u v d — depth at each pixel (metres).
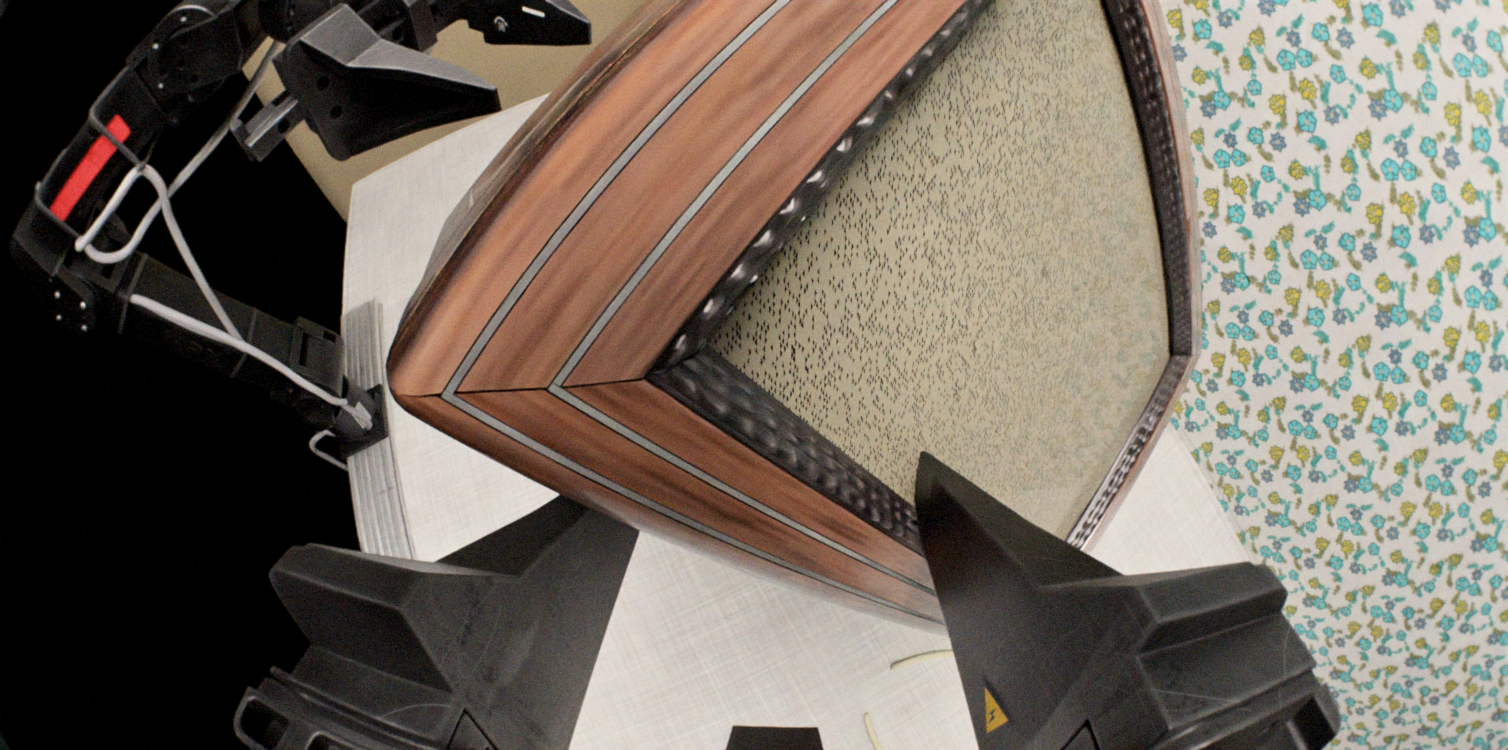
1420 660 0.178
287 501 0.631
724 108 0.058
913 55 0.068
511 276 0.053
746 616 0.429
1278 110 0.259
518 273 0.053
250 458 0.569
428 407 0.053
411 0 0.139
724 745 0.375
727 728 0.382
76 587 0.150
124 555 0.245
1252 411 0.397
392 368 0.052
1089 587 0.057
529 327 0.055
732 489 0.080
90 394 0.246
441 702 0.050
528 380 0.057
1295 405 0.342
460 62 1.055
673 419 0.070
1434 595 0.177
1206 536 0.451
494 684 0.061
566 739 0.080
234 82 0.640
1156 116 0.124
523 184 0.053
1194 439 0.485
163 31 0.091
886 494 0.111
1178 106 0.125
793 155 0.065
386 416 0.495
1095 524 0.210
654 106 0.054
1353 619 0.281
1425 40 0.096
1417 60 0.112
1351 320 0.261
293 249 0.877
